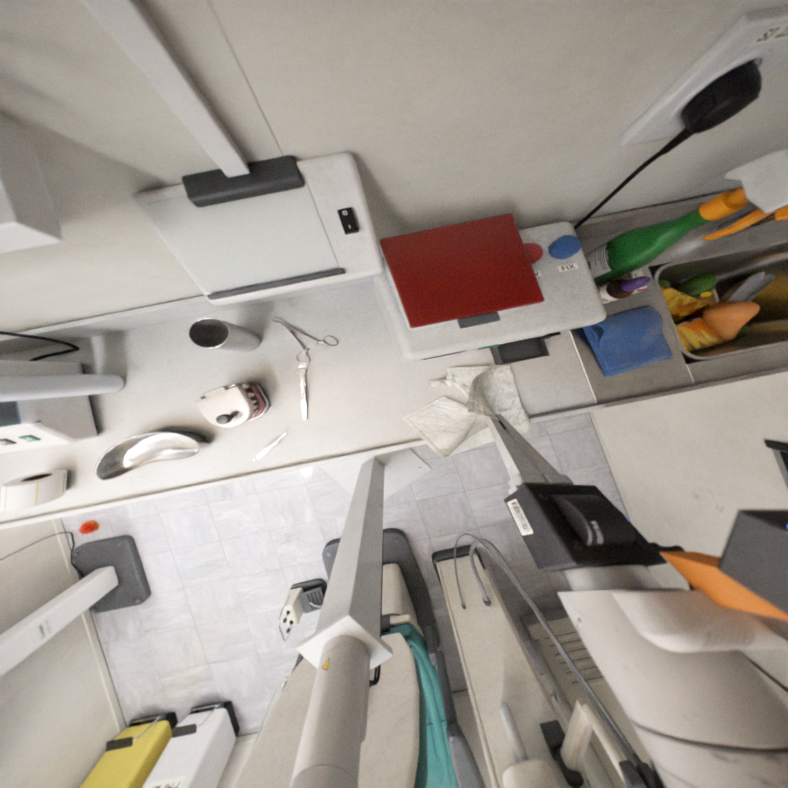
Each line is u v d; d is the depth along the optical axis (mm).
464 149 208
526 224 362
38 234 127
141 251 255
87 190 179
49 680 1092
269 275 223
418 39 132
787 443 651
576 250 266
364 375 425
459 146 204
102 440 423
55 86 122
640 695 107
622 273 372
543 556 168
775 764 84
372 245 220
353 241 216
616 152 249
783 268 475
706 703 97
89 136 146
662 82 184
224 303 237
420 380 425
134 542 1277
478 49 142
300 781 281
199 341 350
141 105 137
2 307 306
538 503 179
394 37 129
